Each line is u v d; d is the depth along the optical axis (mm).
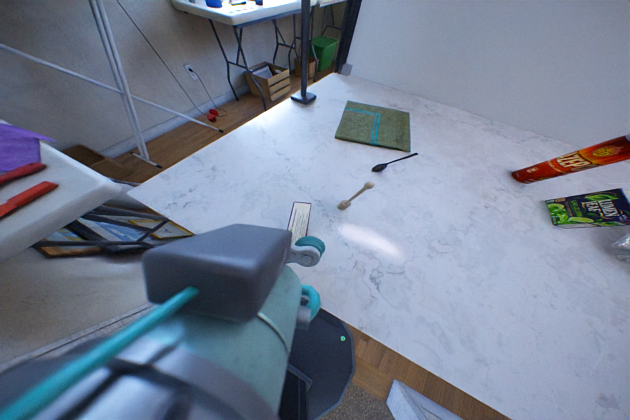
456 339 180
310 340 580
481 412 694
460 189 287
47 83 802
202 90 1386
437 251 228
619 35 243
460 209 266
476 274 217
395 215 252
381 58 402
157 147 1279
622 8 225
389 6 321
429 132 362
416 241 233
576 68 285
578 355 181
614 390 169
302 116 357
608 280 226
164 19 965
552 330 191
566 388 167
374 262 214
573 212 249
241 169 273
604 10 232
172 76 1167
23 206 287
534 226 261
